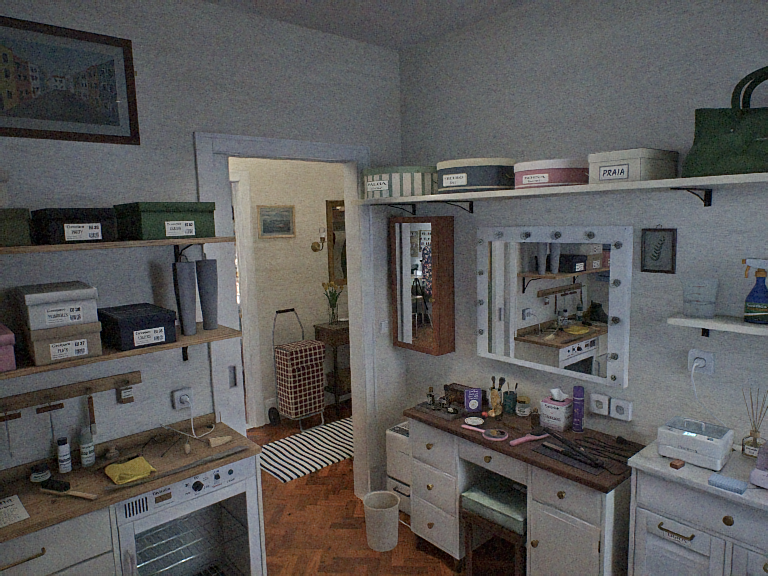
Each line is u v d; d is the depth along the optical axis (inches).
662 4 80.10
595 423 95.86
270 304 178.07
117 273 86.90
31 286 76.62
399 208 121.51
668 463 72.89
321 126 110.71
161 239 78.06
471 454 95.59
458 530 100.30
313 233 187.10
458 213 114.82
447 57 112.43
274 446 161.17
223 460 84.09
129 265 88.02
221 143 96.08
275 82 102.87
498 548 105.52
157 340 78.89
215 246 96.95
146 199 88.93
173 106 90.57
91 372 85.56
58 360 70.55
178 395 93.99
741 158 65.09
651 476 72.86
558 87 94.21
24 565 67.62
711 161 67.13
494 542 111.95
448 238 115.05
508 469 89.57
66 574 70.95
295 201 181.15
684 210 80.90
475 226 111.69
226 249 100.81
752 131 64.95
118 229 85.26
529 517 87.42
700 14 76.49
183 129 92.00
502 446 89.47
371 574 102.94
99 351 73.70
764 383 75.47
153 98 88.33
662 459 74.11
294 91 105.80
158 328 78.85
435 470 103.30
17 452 79.74
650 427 88.42
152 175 89.24
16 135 75.82
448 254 115.49
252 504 89.04
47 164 79.21
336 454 154.57
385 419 130.11
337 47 111.70
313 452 156.53
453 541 101.60
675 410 85.09
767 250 73.49
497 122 104.72
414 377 131.24
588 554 79.80
